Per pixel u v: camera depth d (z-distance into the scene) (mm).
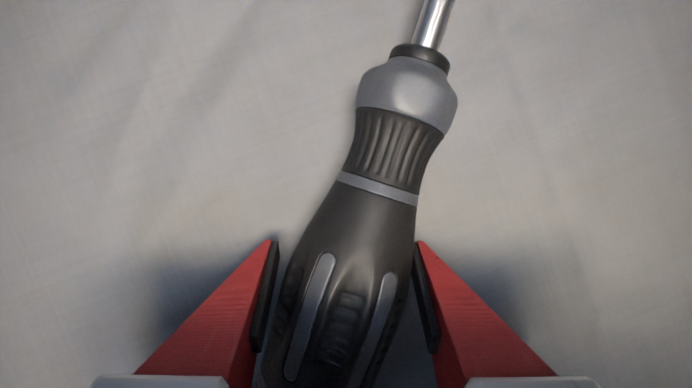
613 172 119
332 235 88
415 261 98
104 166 114
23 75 112
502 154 118
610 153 119
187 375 64
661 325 122
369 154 90
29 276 115
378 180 89
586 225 120
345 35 115
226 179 116
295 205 117
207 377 61
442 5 94
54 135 113
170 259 116
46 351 117
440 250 119
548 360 122
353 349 85
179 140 115
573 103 118
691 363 123
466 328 75
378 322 86
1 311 116
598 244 120
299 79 115
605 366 123
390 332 96
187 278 117
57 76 113
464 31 116
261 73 114
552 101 118
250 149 115
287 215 117
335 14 114
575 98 118
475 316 78
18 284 115
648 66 118
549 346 122
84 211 115
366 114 91
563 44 117
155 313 117
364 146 92
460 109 117
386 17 115
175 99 114
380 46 115
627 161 119
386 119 88
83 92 113
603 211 120
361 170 90
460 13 115
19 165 113
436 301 83
